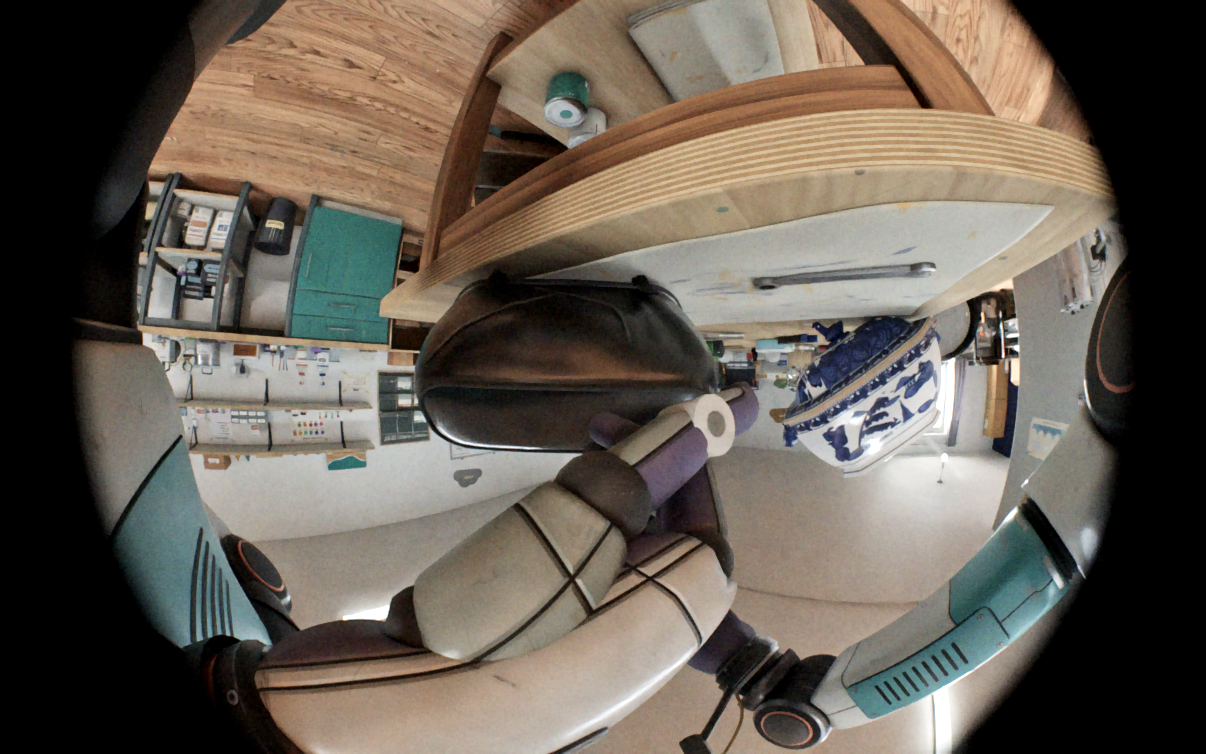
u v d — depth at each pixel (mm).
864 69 104
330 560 1157
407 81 617
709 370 198
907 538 1286
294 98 438
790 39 330
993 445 1850
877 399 290
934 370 242
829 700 61
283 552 961
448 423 189
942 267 131
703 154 121
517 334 189
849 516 1952
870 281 203
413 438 2184
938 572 760
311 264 1136
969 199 57
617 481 54
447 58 573
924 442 2847
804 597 1150
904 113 59
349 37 338
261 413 1082
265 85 293
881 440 295
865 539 1525
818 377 368
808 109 140
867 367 303
